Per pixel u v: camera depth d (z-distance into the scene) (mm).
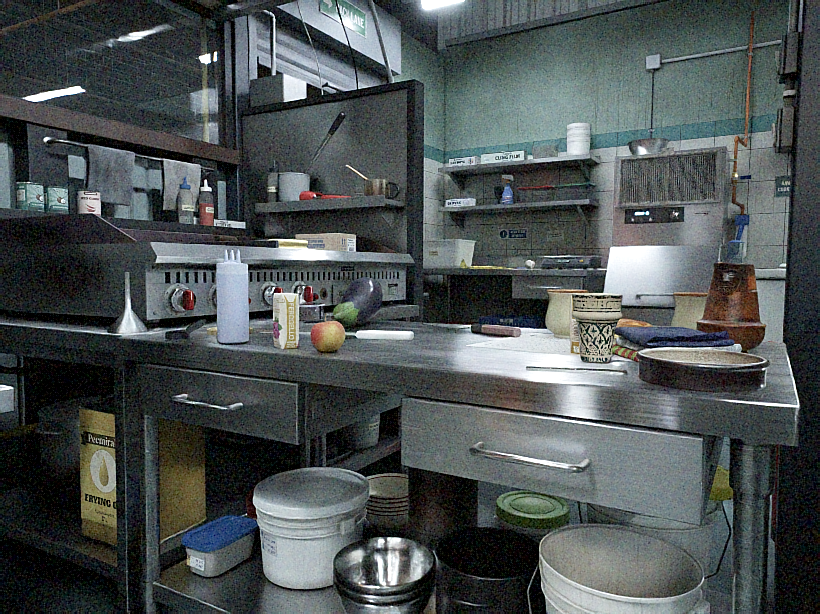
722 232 3399
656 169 3580
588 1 4252
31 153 2147
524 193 4516
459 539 1207
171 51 6727
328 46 3551
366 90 2588
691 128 3928
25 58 7778
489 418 849
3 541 1883
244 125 2972
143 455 1305
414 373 917
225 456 2229
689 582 958
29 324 1566
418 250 2540
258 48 3100
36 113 2146
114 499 1497
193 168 2659
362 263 2127
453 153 4795
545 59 4385
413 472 1368
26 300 1698
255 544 1501
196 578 1340
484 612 1027
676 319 1163
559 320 1281
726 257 3406
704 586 1155
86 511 1553
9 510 1746
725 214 3553
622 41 4114
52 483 1771
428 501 1341
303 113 2781
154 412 1224
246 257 1649
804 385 1344
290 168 2839
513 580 1027
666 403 738
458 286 4836
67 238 1582
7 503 1798
